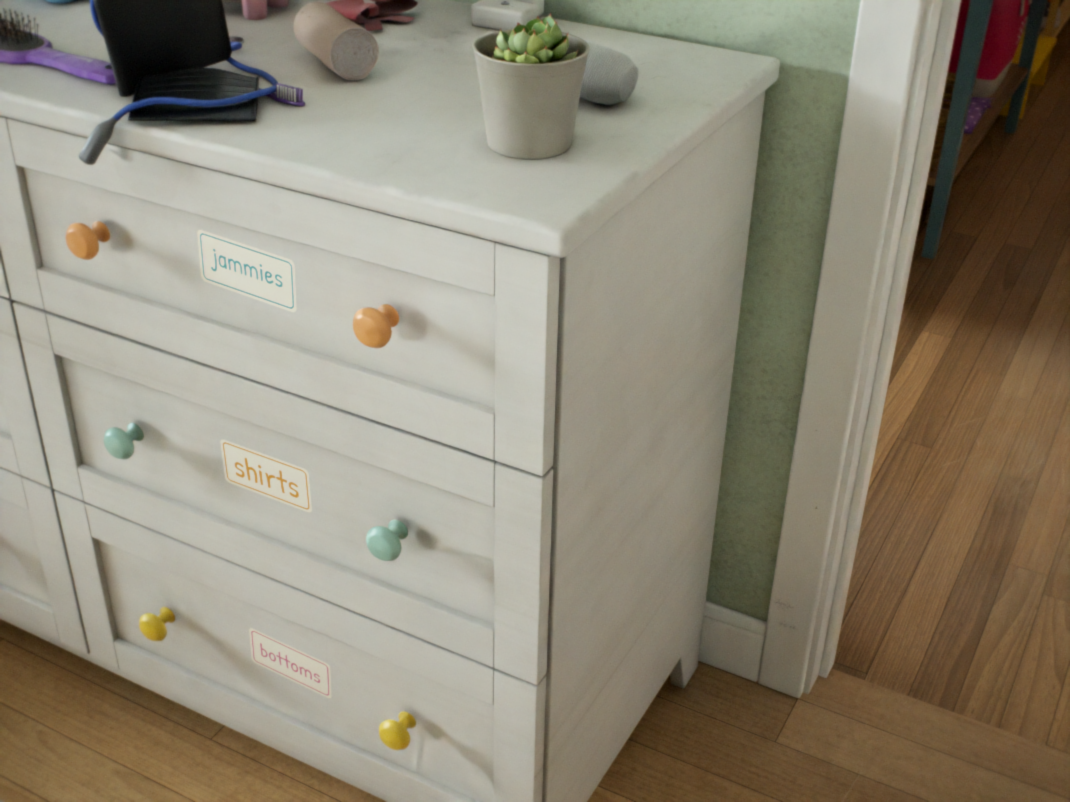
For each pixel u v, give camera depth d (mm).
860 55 1224
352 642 1277
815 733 1597
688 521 1457
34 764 1532
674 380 1272
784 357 1436
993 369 2334
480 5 1308
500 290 981
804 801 1508
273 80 1156
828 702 1641
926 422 2185
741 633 1639
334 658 1317
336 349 1107
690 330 1273
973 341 2418
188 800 1493
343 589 1244
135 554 1390
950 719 1619
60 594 1506
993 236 2804
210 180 1074
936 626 1762
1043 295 2578
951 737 1594
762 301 1417
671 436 1313
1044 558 1888
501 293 982
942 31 1229
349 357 1104
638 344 1152
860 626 1760
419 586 1200
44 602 1549
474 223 954
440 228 982
